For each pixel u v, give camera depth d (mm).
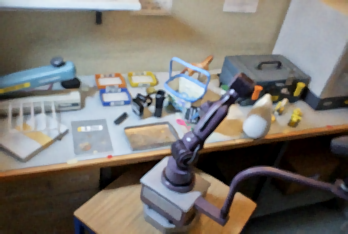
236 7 1756
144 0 1560
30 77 1282
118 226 1214
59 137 1270
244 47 1950
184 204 1122
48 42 1529
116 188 1353
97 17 1515
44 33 1497
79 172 1291
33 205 1318
